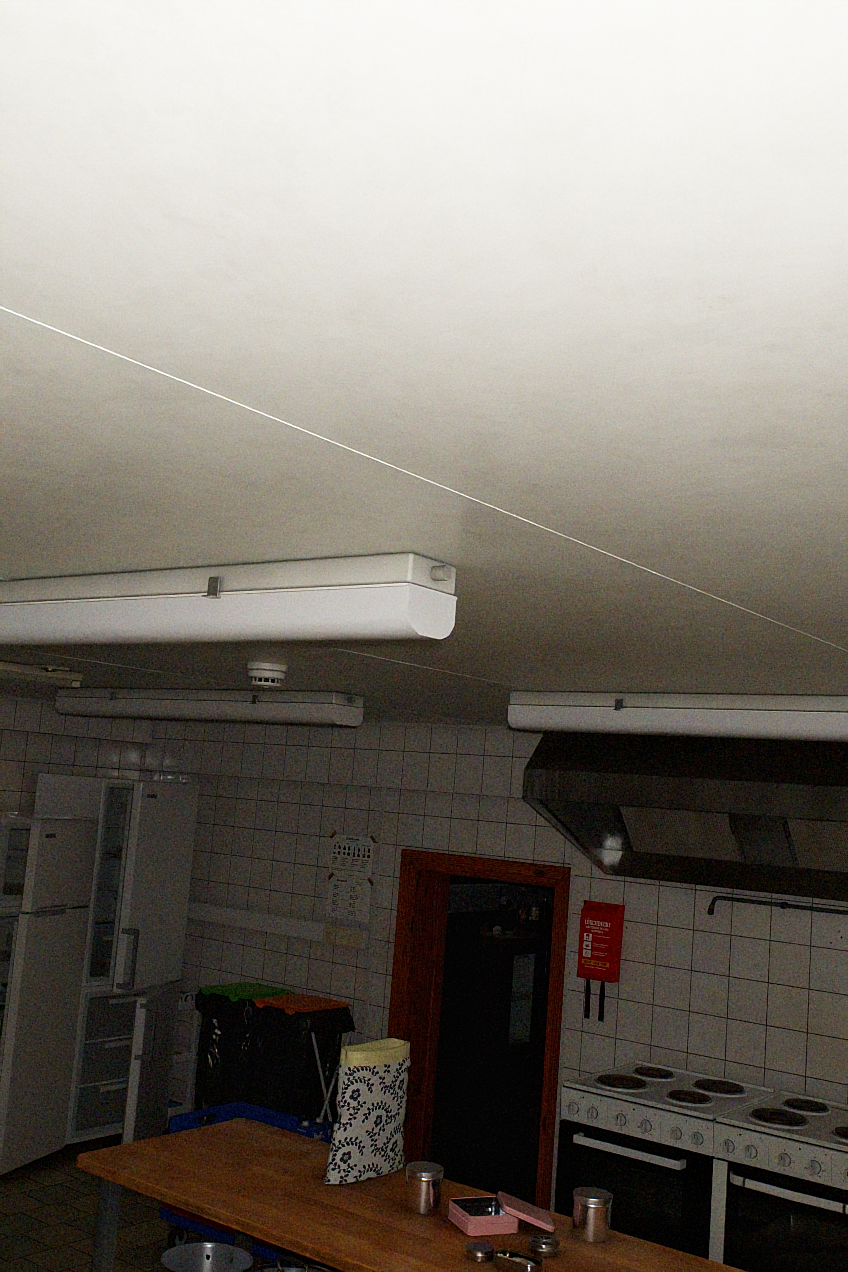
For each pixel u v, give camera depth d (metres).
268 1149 3.455
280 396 1.078
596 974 5.229
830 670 2.710
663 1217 4.759
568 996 5.349
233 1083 5.975
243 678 4.145
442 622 1.775
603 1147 4.427
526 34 0.541
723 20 0.521
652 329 0.863
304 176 0.684
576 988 5.331
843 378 0.930
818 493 1.260
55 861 5.857
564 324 0.867
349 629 1.790
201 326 0.924
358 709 4.487
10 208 0.751
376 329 0.903
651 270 0.769
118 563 2.019
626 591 1.917
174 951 6.498
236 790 6.845
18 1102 5.655
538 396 1.025
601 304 0.827
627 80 0.570
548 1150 5.319
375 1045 3.389
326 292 0.842
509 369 0.966
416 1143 5.927
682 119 0.598
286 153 0.660
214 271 0.822
